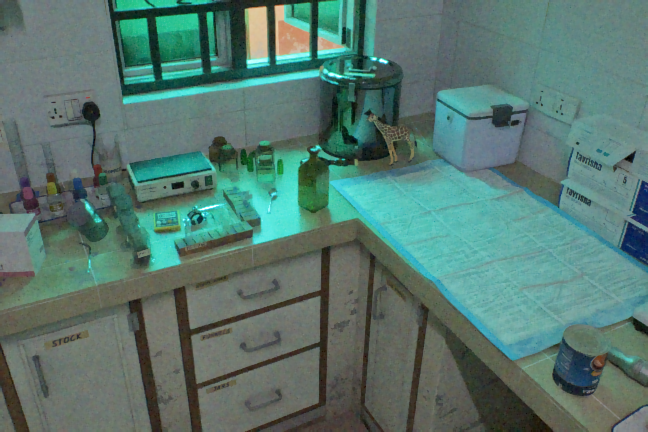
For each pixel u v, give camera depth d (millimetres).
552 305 1460
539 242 1692
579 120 1741
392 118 2095
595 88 1805
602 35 1745
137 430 1842
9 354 1531
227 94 2081
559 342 1344
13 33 1701
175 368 1805
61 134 1887
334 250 1884
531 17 1960
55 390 1644
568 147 1944
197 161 1926
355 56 2191
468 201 1874
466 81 2306
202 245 1624
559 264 1606
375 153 2118
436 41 2386
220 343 1842
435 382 1712
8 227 1472
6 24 1683
